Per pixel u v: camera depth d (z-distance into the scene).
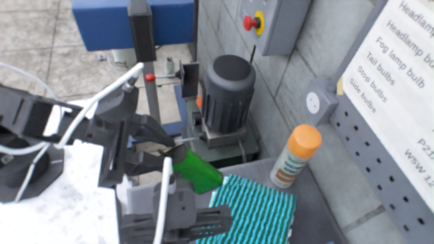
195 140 1.047
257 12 0.704
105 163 0.367
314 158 0.726
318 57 0.642
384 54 0.440
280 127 0.897
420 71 0.386
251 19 0.680
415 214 0.432
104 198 0.743
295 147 0.570
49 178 0.750
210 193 0.680
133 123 0.418
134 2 0.998
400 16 0.402
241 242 0.570
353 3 0.511
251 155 1.082
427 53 0.372
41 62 2.119
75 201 0.728
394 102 0.435
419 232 0.430
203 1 1.646
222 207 0.381
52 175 0.756
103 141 0.381
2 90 0.335
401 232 0.464
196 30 1.946
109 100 0.321
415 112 0.403
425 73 0.379
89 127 0.360
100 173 0.373
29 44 2.231
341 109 0.565
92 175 0.780
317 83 0.595
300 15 0.650
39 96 0.341
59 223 0.689
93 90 2.002
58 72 2.074
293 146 0.575
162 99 2.026
